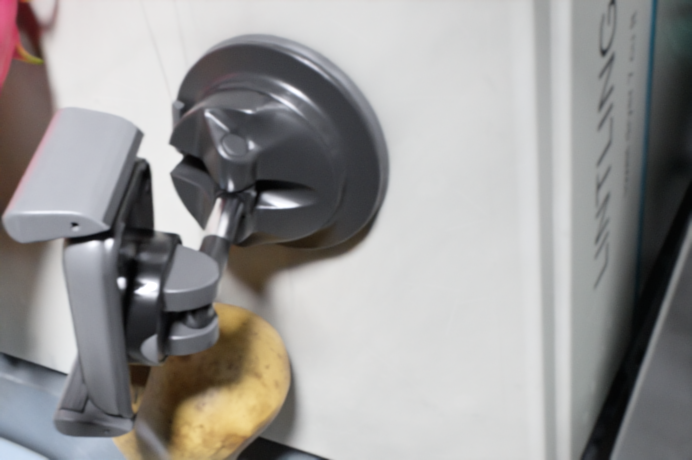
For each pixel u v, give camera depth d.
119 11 0.287
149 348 0.222
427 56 0.229
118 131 0.210
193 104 0.280
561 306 0.287
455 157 0.245
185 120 0.261
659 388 0.276
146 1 0.277
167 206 0.342
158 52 0.289
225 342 0.313
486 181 0.244
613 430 0.403
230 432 0.307
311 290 0.322
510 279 0.262
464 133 0.238
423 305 0.291
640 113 0.317
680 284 0.247
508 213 0.246
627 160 0.313
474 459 0.329
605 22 0.254
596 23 0.247
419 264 0.280
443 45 0.224
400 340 0.310
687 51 0.389
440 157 0.248
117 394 0.241
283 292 0.333
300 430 0.392
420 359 0.310
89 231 0.194
